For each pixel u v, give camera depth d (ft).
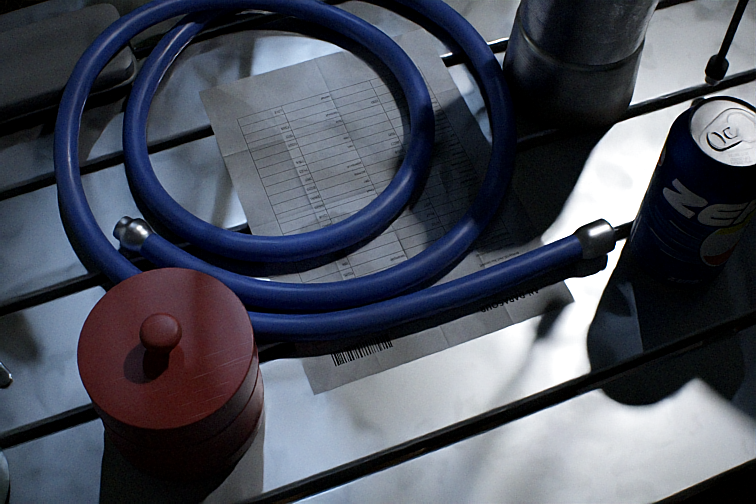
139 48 2.367
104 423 1.709
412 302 1.970
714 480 1.852
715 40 2.424
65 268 2.054
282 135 2.238
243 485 1.829
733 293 2.057
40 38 2.271
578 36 2.030
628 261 2.091
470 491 1.833
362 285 1.987
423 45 2.384
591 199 2.169
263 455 1.860
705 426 1.904
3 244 2.081
